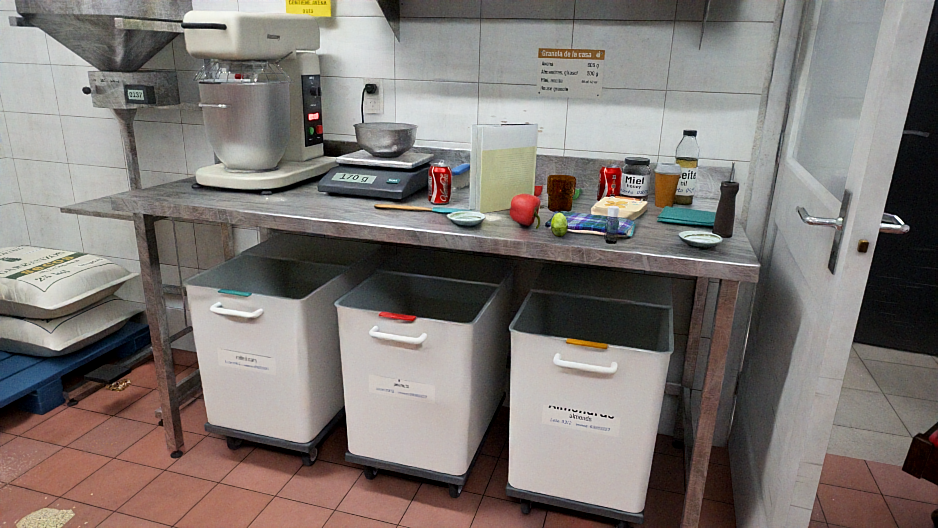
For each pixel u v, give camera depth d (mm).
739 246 1468
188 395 2345
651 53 1914
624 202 1746
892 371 2802
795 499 1232
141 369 2627
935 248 2833
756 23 1814
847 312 1103
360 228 1574
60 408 2331
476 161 1675
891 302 2961
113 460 2049
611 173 1811
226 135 1820
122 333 2651
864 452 2209
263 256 2105
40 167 2722
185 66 2377
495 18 2011
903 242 2873
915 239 2852
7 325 2396
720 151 1942
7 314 2400
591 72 1975
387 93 2186
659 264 1391
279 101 1857
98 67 2107
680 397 2140
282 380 1875
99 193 2674
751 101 1877
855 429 2347
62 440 2144
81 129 2601
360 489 1946
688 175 1840
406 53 2126
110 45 2002
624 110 1985
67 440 2145
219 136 1828
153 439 2163
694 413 2219
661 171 1791
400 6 2085
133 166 2493
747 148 1918
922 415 2455
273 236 2449
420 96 2156
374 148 1885
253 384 1912
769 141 1883
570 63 1985
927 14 946
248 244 2538
